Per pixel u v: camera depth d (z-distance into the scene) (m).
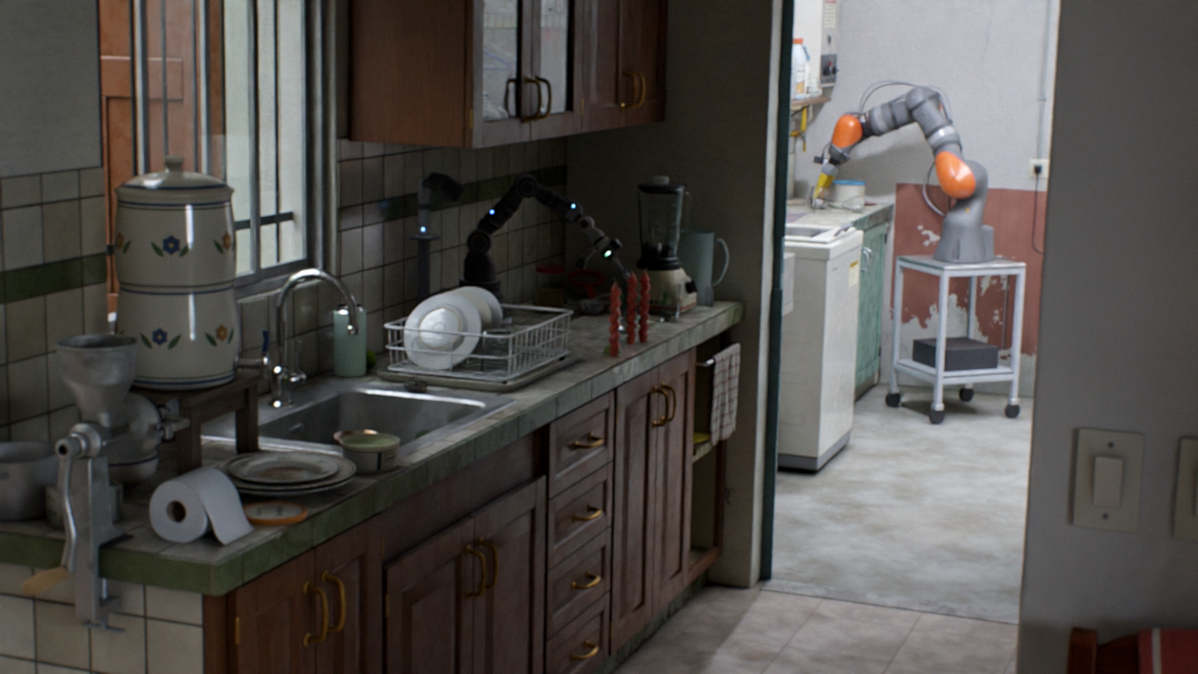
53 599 3.000
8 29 3.142
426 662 3.607
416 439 3.632
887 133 8.601
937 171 7.967
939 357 7.869
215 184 3.333
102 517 2.873
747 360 5.499
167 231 3.270
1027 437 7.721
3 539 2.949
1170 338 1.994
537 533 4.103
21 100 3.189
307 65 4.207
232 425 3.716
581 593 4.426
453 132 4.193
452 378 4.226
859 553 6.002
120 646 2.965
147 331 3.301
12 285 3.195
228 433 3.646
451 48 4.161
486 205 5.068
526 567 4.062
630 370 4.537
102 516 2.873
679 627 5.242
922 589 5.639
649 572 4.891
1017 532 6.288
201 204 3.290
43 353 3.294
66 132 3.314
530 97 4.479
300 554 3.097
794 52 7.736
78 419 3.406
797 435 6.989
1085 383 2.035
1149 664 2.001
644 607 4.877
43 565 2.927
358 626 3.326
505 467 3.952
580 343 4.729
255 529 2.995
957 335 8.634
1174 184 1.967
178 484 2.897
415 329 4.158
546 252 5.511
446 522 3.688
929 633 5.238
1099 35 1.971
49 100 3.261
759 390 5.514
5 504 2.999
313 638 3.126
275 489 3.182
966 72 8.423
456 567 3.720
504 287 5.234
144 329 3.302
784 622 5.305
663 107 5.432
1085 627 2.079
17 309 3.215
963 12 8.385
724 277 5.484
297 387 4.110
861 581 5.705
